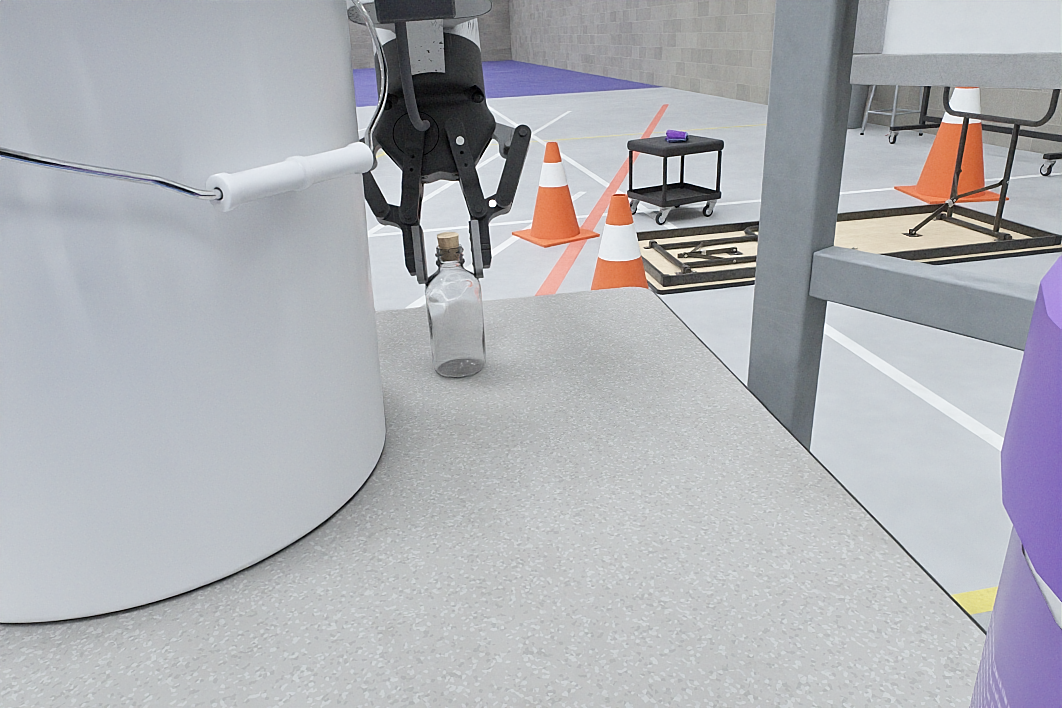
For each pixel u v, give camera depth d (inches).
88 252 10.52
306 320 13.39
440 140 20.19
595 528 14.47
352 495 15.69
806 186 18.03
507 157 20.24
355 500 15.73
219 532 13.13
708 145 149.79
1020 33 14.05
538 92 488.43
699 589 12.78
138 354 11.34
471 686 11.12
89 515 11.96
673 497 15.29
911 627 11.77
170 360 11.64
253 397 12.80
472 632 12.11
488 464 16.79
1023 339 15.29
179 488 12.43
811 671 11.07
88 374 11.11
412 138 19.81
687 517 14.65
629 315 24.98
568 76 633.03
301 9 12.11
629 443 17.35
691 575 13.12
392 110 20.17
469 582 13.22
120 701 11.17
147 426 11.80
